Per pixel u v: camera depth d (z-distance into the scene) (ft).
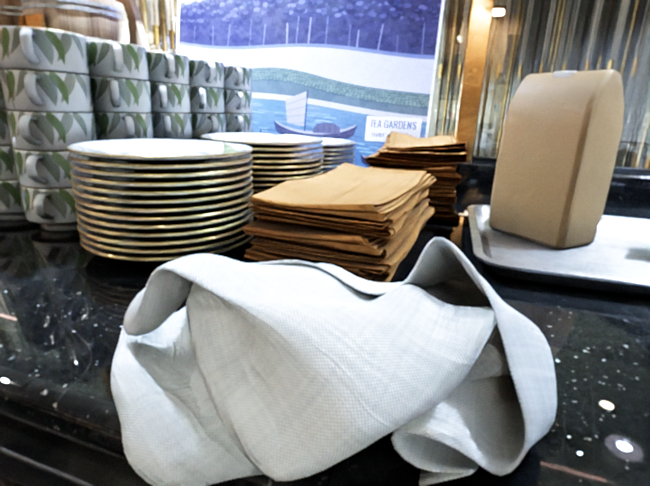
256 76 3.181
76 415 0.728
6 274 1.244
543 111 1.630
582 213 1.618
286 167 1.820
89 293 1.145
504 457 0.596
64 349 0.886
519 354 0.617
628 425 0.733
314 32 2.993
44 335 0.934
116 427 0.702
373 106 2.925
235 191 1.390
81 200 1.272
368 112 2.941
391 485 0.597
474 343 0.594
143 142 1.614
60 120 1.524
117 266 1.339
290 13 3.032
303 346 0.541
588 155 1.534
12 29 1.404
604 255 1.610
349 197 1.330
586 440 0.695
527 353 0.631
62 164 1.561
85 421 0.719
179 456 0.551
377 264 1.212
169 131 2.023
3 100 1.615
